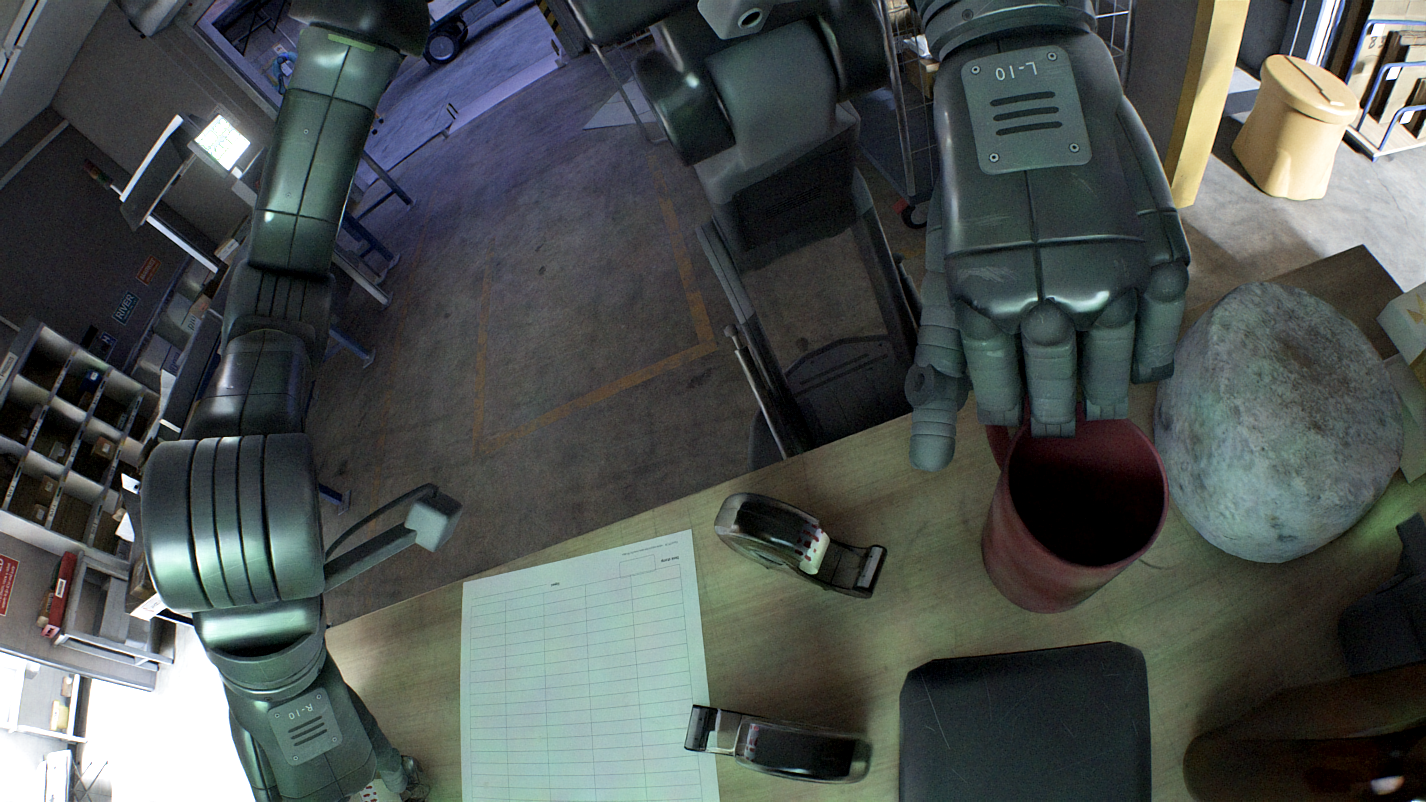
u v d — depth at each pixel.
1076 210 0.116
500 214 2.581
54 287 2.173
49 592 1.770
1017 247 0.129
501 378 1.984
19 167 1.750
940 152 0.147
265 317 0.316
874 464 0.348
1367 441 0.145
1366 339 0.154
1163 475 0.188
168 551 0.135
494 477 1.788
